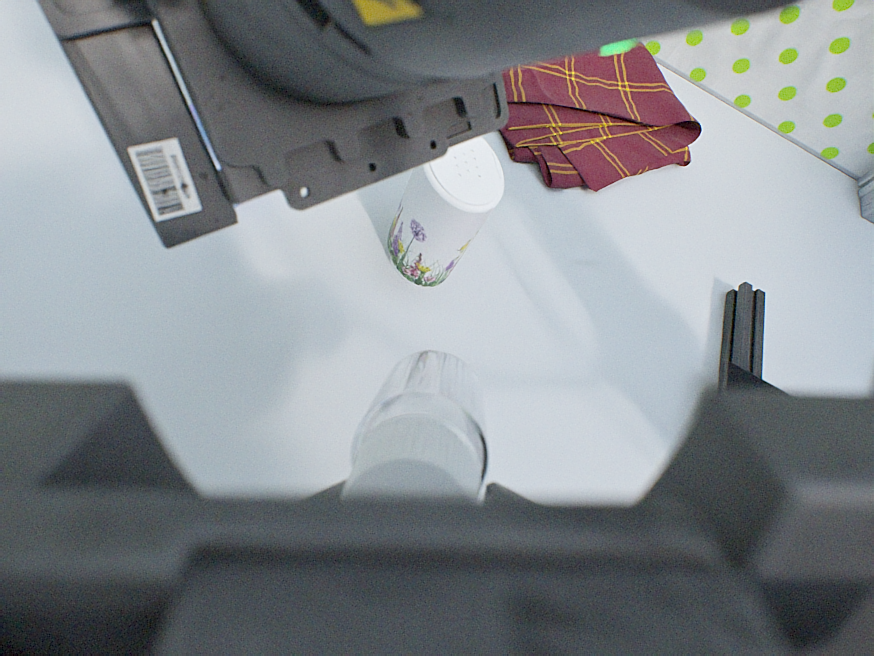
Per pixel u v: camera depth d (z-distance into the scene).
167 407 0.264
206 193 0.144
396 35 0.068
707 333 0.403
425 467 0.112
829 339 0.444
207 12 0.111
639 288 0.402
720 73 0.545
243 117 0.122
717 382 0.384
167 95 0.134
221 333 0.288
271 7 0.084
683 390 0.371
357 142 0.137
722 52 0.530
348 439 0.284
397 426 0.129
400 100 0.139
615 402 0.348
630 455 0.334
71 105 0.322
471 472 0.123
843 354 0.441
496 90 0.172
